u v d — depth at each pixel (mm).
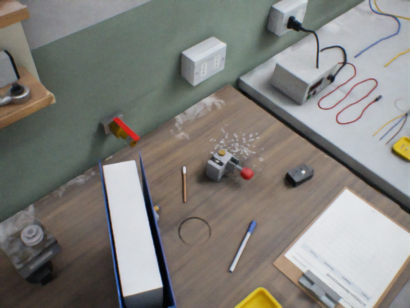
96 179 1066
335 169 1127
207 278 907
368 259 953
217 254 946
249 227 985
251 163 1126
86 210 1004
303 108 1280
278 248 963
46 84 830
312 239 979
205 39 1115
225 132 1197
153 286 577
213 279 907
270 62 1423
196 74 1085
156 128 1194
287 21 1263
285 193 1067
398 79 1397
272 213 1025
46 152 944
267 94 1314
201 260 934
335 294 890
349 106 1297
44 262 835
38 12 725
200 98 1277
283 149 1165
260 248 961
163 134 1180
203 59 1068
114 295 873
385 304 889
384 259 955
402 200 1103
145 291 573
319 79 1254
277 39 1401
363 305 882
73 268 907
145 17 912
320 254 955
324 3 1490
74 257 924
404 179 1116
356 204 1051
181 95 1193
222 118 1234
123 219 644
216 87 1305
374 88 1355
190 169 1102
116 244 616
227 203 1038
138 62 982
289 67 1254
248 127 1215
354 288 906
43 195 1026
